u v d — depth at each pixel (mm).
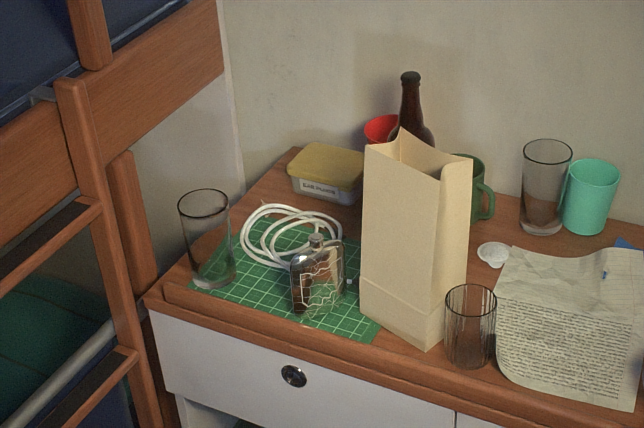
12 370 1844
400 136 1203
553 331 1264
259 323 1276
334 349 1232
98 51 1235
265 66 1628
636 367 1201
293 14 1539
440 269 1194
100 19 1224
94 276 2058
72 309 1955
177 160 1720
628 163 1404
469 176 1141
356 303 1329
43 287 2018
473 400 1161
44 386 1328
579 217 1412
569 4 1309
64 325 1927
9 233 1172
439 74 1472
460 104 1485
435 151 1152
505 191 1538
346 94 1580
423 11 1423
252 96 1681
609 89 1352
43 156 1194
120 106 1311
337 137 1642
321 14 1513
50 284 2026
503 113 1457
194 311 1336
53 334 1917
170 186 1770
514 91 1427
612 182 1416
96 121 1272
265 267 1406
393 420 1266
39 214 1214
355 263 1403
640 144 1378
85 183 1241
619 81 1338
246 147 1760
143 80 1344
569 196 1410
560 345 1241
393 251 1200
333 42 1533
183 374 1444
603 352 1226
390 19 1458
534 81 1401
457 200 1155
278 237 1466
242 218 1517
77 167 1230
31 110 1173
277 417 1390
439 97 1496
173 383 1472
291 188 1580
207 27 1458
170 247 1874
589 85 1363
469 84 1457
